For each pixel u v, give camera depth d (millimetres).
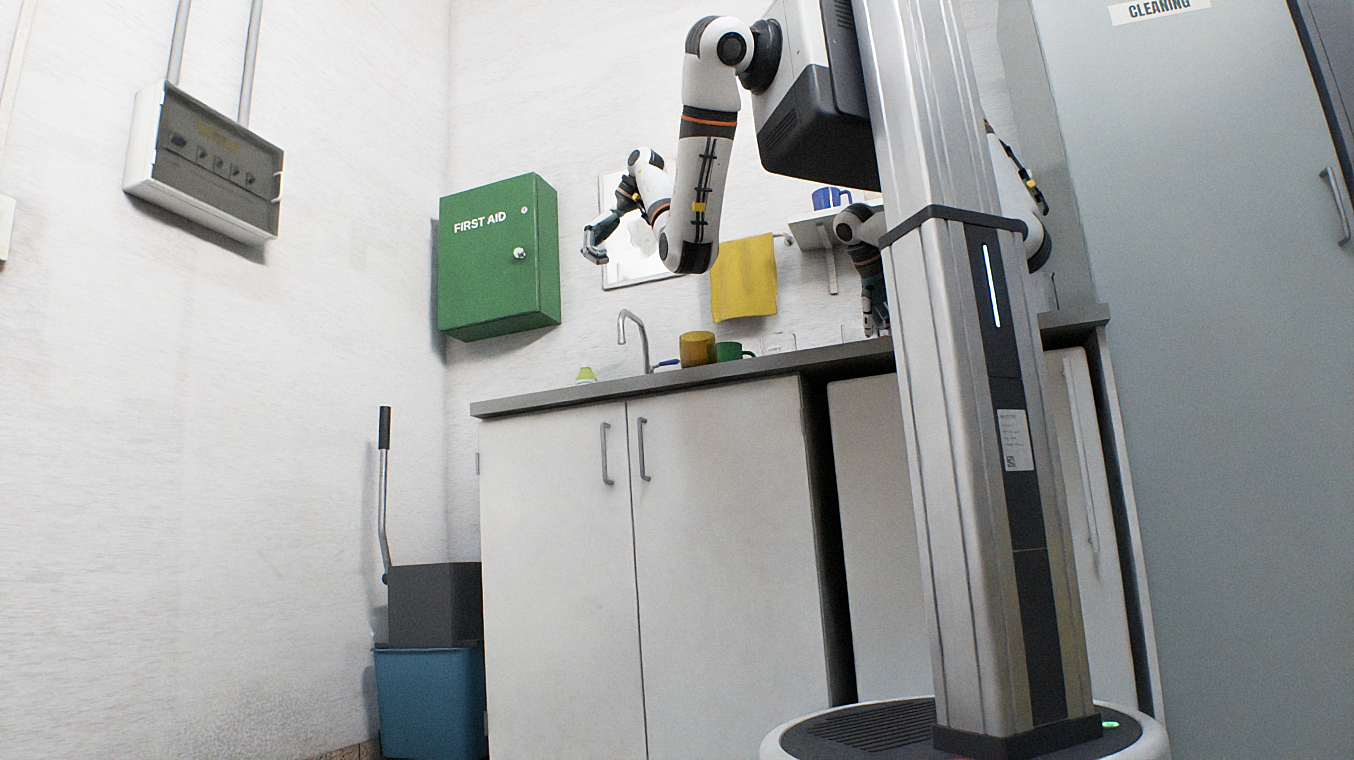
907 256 950
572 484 1577
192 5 1625
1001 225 952
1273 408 1255
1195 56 1387
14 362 1197
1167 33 1411
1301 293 1265
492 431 1663
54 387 1263
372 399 2100
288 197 1876
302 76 1961
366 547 1999
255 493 1675
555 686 1518
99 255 1372
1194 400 1302
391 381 2188
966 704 841
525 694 1537
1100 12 1463
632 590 1496
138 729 1321
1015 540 852
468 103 2616
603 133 2403
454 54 2680
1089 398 1292
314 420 1880
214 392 1602
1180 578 1265
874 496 1388
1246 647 1211
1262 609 1212
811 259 2104
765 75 1137
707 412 1504
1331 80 1320
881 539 1372
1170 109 1389
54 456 1249
